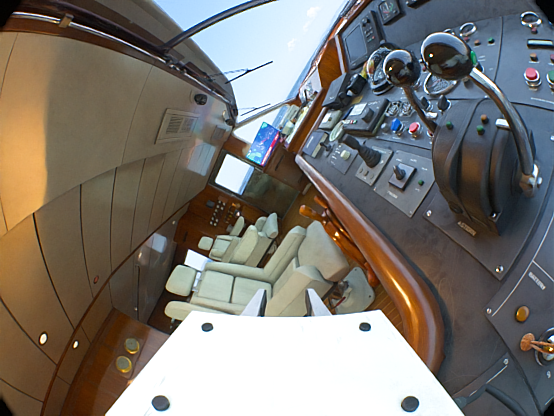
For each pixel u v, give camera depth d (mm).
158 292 4067
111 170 916
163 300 4396
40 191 359
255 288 1371
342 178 537
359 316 89
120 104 678
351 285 1394
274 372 56
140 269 2281
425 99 270
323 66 1491
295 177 3448
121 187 1112
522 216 90
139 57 594
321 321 88
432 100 275
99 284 1115
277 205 4181
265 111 3257
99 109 547
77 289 784
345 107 763
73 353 737
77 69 305
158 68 799
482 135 94
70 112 385
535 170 59
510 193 93
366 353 61
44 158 338
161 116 1139
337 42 841
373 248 281
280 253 1406
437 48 62
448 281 163
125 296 1920
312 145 914
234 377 52
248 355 65
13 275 232
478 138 98
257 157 3470
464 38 171
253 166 3805
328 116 869
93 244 936
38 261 408
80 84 362
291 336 78
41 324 378
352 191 459
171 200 2306
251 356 64
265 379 52
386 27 448
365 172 421
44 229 441
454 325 130
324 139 837
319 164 774
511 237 99
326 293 1009
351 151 545
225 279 1364
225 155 3679
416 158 285
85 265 869
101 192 885
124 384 991
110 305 1495
